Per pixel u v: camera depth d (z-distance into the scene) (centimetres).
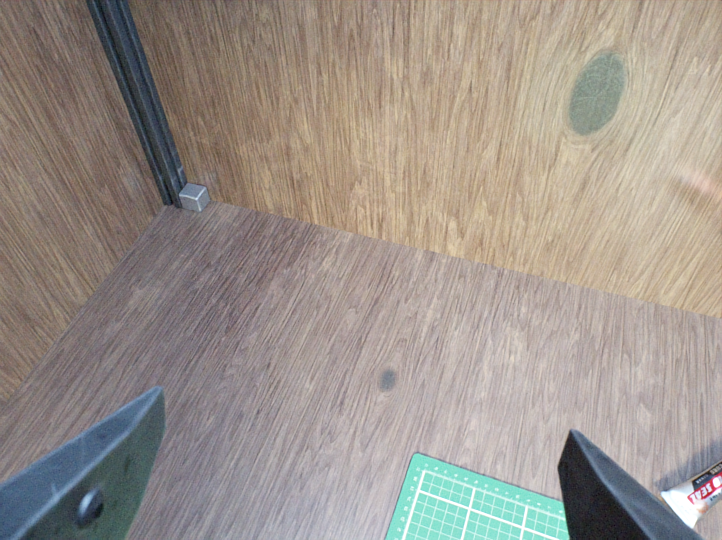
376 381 64.5
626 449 58.8
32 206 61.2
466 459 58.5
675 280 66.7
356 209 75.5
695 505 53.6
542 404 62.2
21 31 55.1
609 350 66.2
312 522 55.0
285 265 75.7
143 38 66.3
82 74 63.4
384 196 72.1
